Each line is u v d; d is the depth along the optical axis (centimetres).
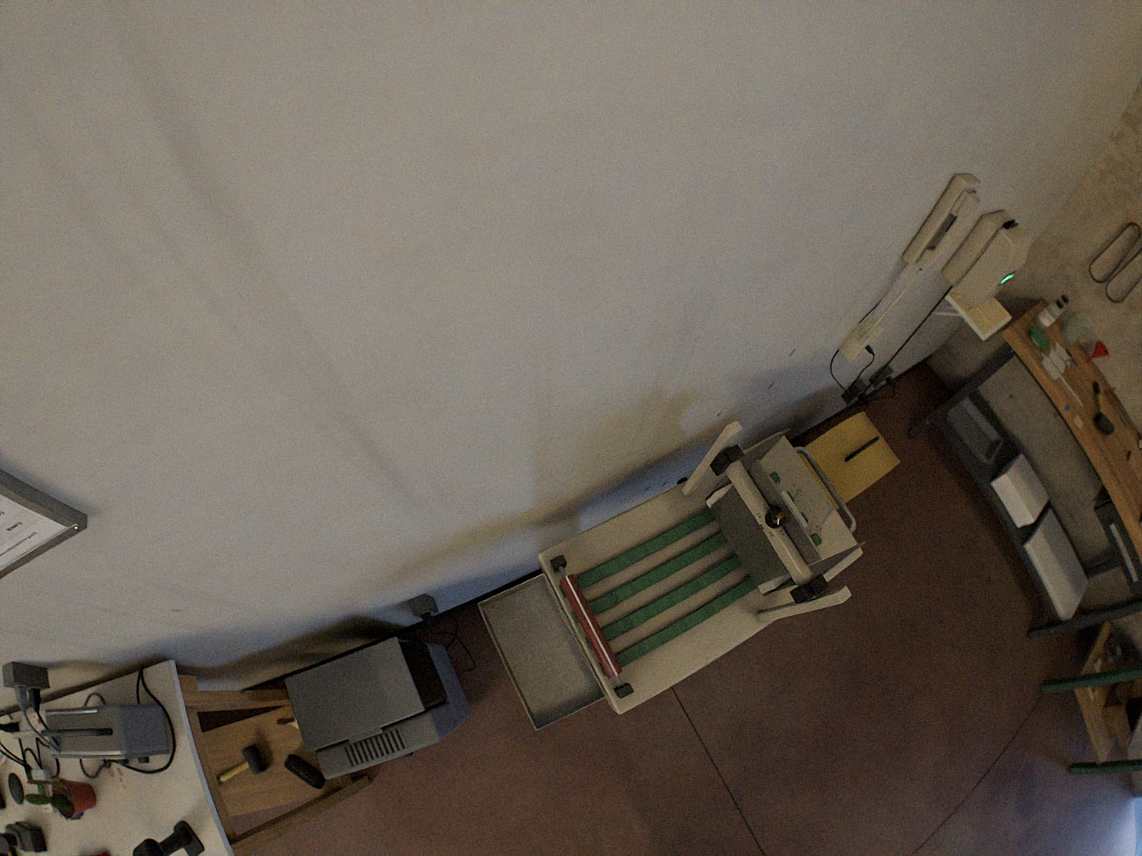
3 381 19.5
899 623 160.4
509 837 126.6
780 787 132.6
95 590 45.7
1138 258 86.6
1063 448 154.8
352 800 129.8
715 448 79.9
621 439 89.6
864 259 71.0
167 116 16.1
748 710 148.1
